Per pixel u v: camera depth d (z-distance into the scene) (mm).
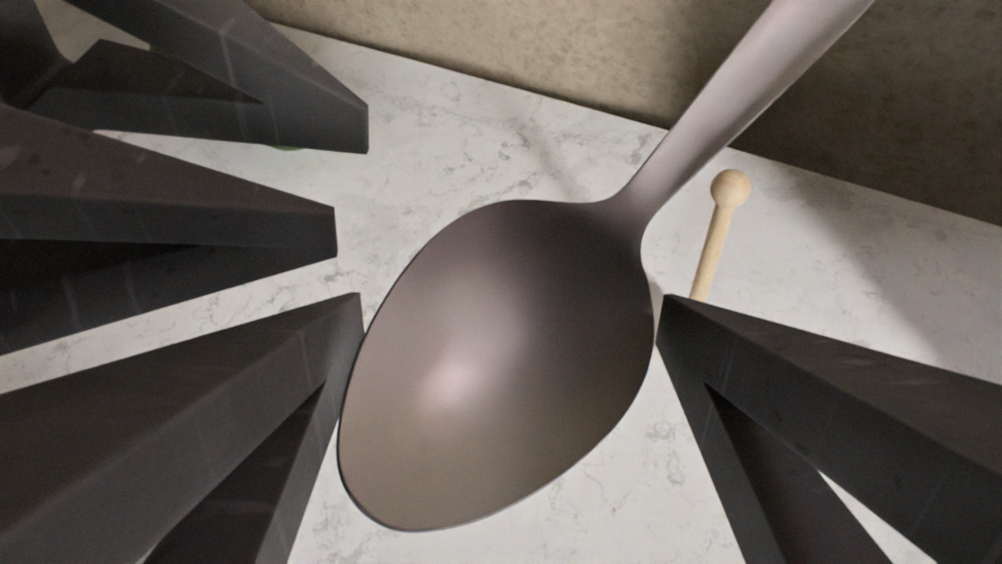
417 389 93
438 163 363
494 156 361
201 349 65
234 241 81
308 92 97
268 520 68
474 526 236
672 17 383
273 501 70
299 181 366
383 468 83
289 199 81
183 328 308
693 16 376
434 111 393
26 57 114
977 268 282
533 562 226
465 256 101
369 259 323
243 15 95
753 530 72
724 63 107
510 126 376
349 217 343
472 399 97
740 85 108
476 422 95
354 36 552
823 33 109
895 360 63
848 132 381
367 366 89
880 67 341
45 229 69
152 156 74
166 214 73
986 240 291
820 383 58
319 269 322
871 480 52
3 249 82
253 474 72
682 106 430
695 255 303
